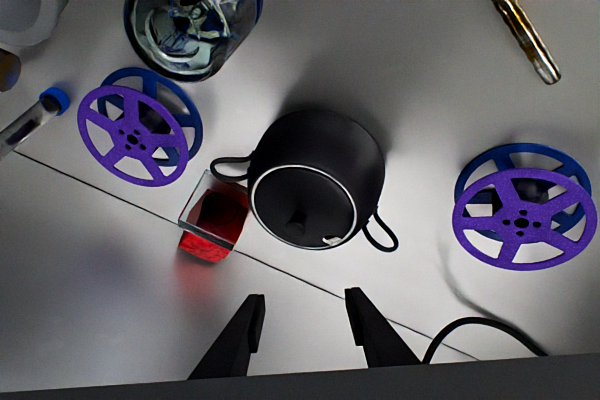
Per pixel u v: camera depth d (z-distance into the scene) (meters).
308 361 0.463
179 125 0.404
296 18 0.359
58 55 0.430
